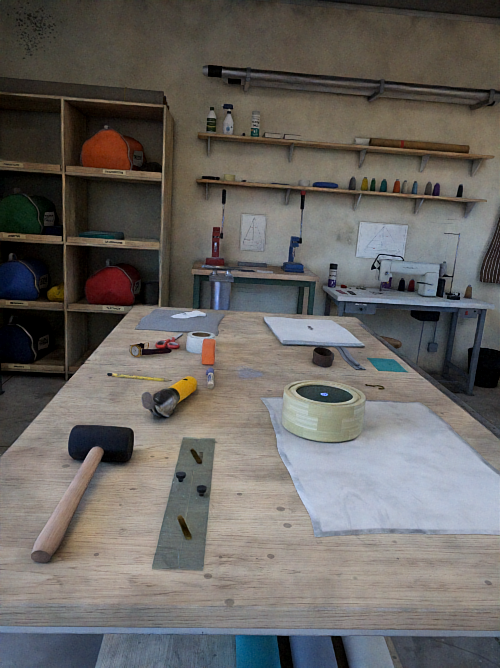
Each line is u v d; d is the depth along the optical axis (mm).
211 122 4026
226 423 1094
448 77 4181
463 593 635
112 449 871
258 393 1288
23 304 3784
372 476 908
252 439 1025
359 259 4484
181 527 718
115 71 4026
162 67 4039
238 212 4330
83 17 3926
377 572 662
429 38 4104
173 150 4186
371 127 4235
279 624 597
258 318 2202
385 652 1325
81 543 679
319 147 4226
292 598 607
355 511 795
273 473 897
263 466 919
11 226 3725
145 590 604
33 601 576
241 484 853
